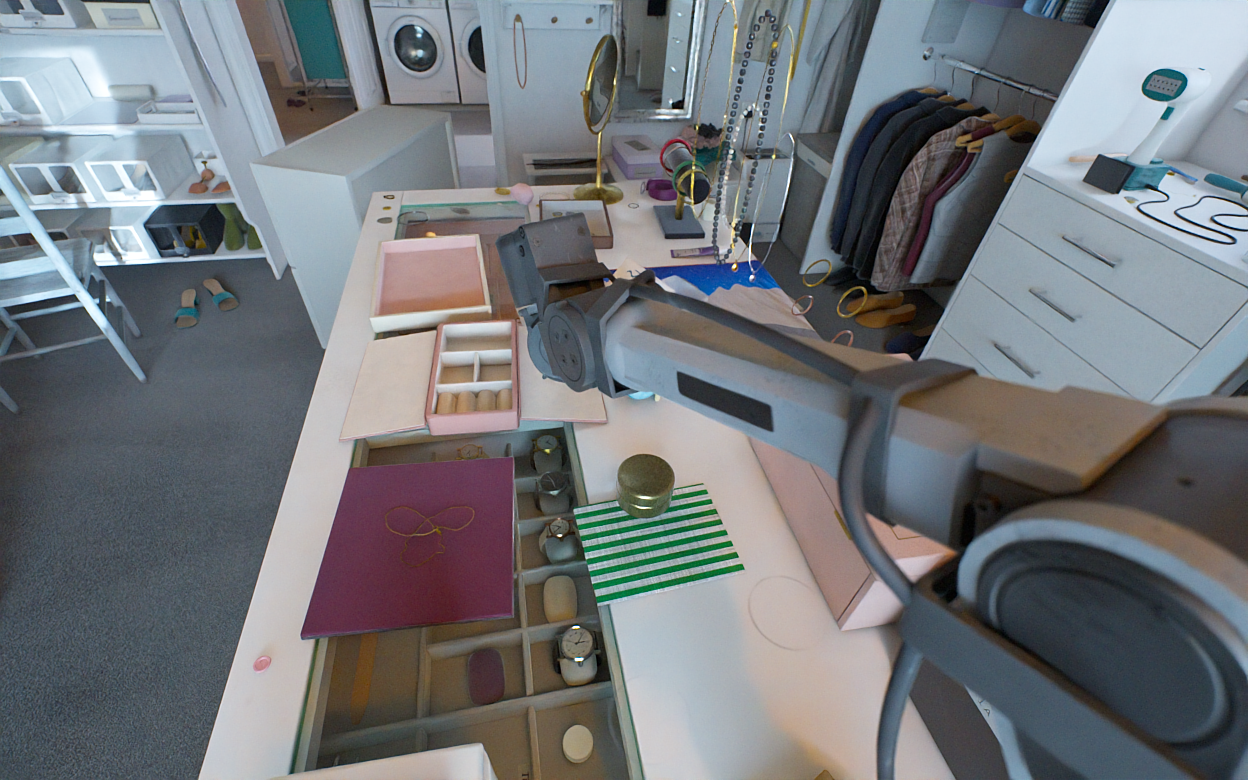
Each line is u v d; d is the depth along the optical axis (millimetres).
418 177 2187
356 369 818
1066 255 1558
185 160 2493
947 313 2003
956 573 167
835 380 195
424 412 711
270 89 5120
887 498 179
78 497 1715
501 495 648
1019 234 1693
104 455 1842
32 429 1913
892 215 2288
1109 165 1488
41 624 1423
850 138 2505
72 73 2222
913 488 169
